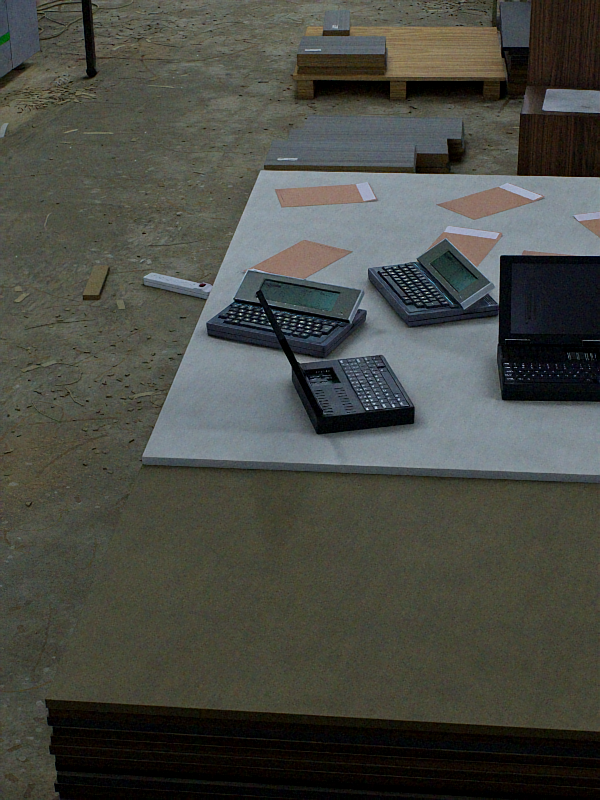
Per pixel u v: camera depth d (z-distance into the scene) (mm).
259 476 2865
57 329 4473
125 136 6169
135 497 2802
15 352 4334
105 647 2390
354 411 2977
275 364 3257
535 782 2248
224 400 3109
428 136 5692
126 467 3730
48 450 3813
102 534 3455
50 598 3229
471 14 8016
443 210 4099
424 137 5681
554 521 2706
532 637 2397
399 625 2431
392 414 2987
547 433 2963
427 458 2881
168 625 2440
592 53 5096
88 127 6288
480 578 2548
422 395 3116
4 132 6214
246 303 3478
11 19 6847
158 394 4083
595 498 2775
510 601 2486
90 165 5840
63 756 2324
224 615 2463
